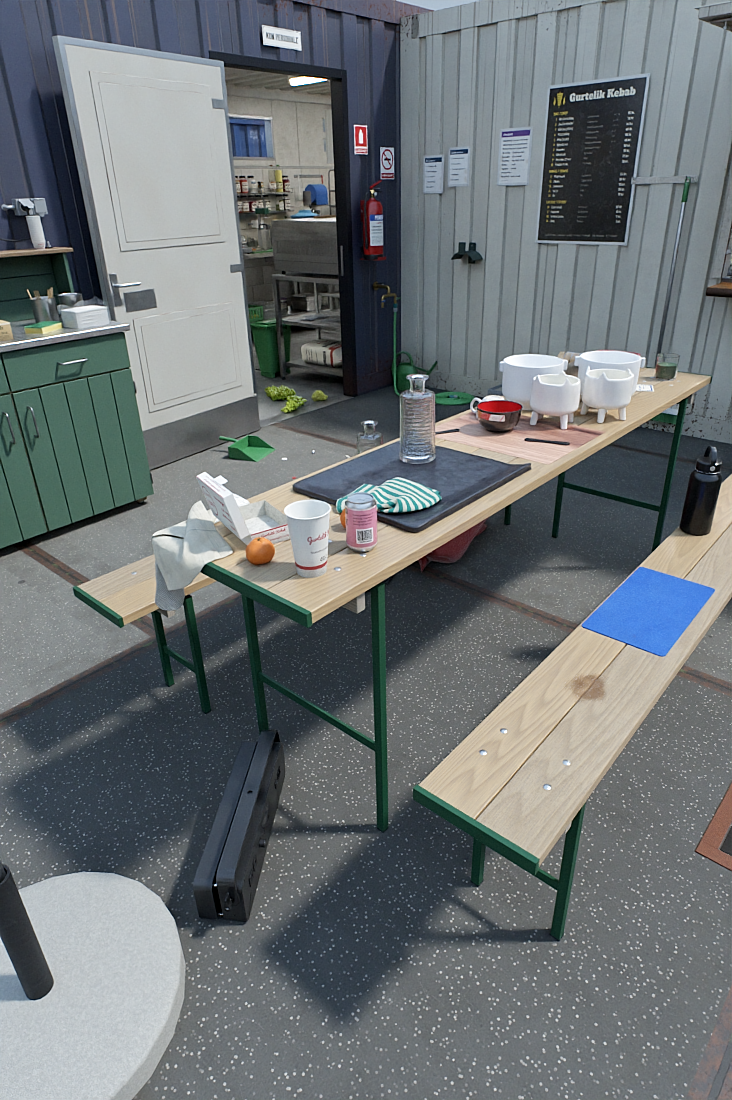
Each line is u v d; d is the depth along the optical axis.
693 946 1.455
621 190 4.126
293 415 4.999
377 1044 1.303
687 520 2.118
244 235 7.702
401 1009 1.358
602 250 4.328
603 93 4.002
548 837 1.152
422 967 1.430
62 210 3.410
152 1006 1.304
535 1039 1.304
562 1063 1.267
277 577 1.355
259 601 1.322
